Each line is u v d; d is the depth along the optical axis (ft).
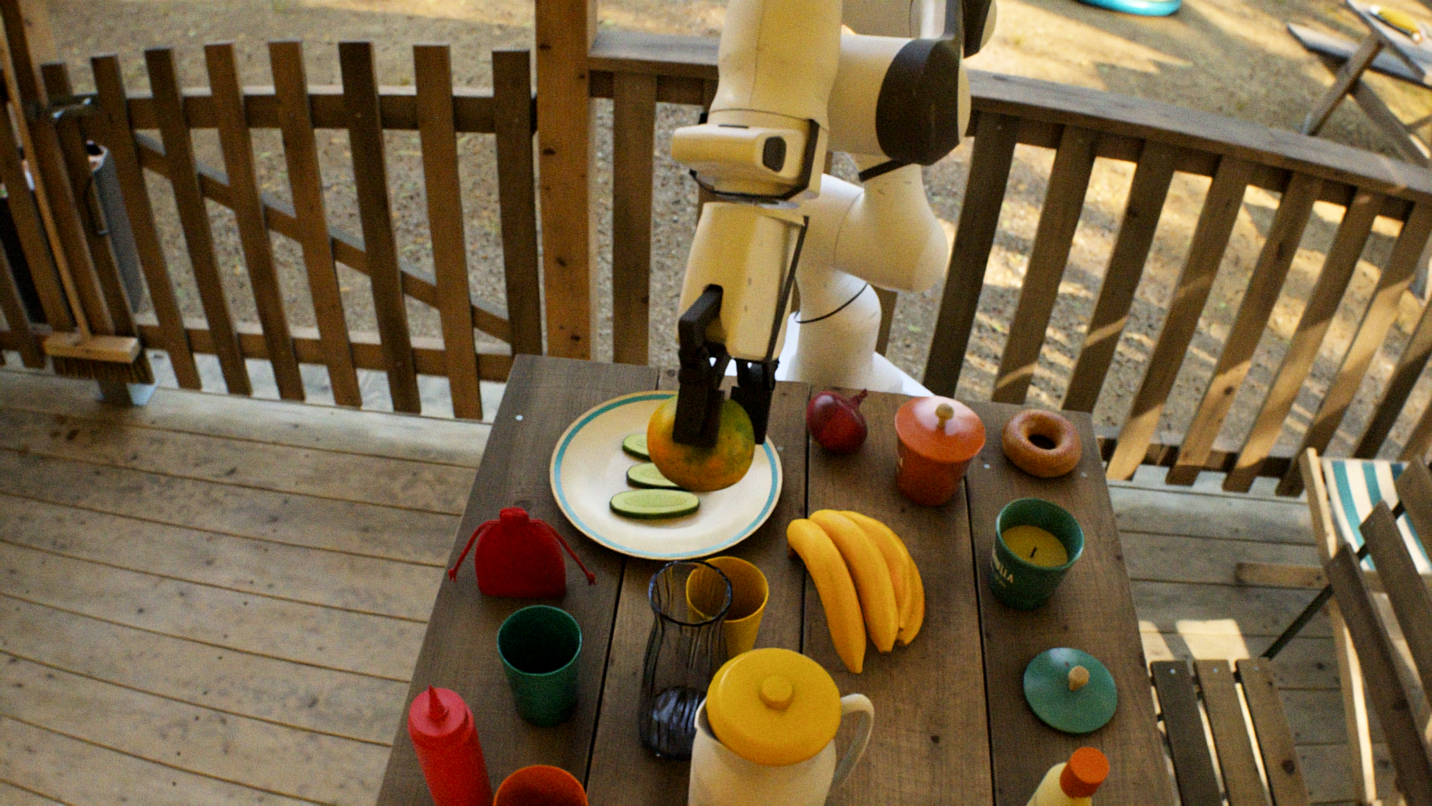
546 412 4.123
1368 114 11.346
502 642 2.979
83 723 5.420
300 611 6.253
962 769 3.054
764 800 2.356
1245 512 7.371
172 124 5.830
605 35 5.579
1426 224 5.462
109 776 5.192
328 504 6.932
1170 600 6.715
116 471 6.984
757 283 2.327
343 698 5.821
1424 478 3.639
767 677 2.359
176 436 7.303
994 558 3.490
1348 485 6.018
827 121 2.377
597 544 3.647
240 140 5.901
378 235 6.333
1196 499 7.450
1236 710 4.315
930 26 2.657
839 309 4.499
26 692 5.502
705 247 2.314
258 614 6.200
